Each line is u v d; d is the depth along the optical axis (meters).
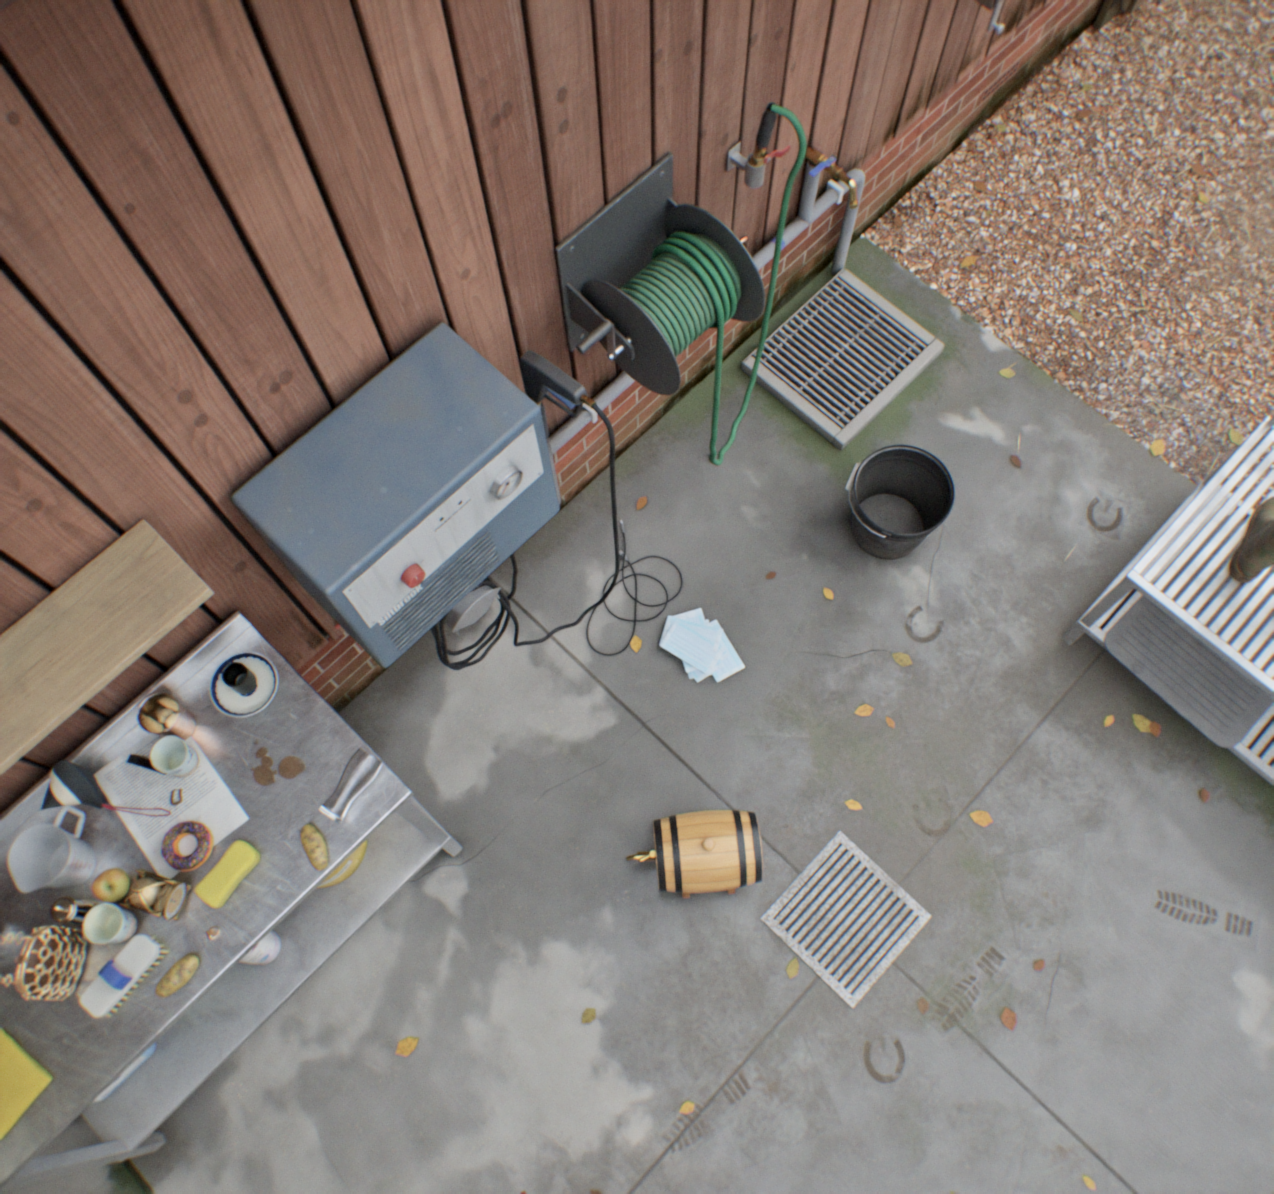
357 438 2.190
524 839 3.205
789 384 3.665
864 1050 3.002
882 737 3.299
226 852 2.308
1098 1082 2.970
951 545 3.510
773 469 3.607
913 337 3.719
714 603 3.449
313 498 2.146
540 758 3.286
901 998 3.047
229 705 2.448
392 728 3.321
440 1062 3.002
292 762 2.415
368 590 2.184
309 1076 2.993
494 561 2.565
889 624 3.421
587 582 3.477
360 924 2.911
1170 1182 2.887
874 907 3.127
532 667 3.383
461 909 3.139
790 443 3.639
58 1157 2.439
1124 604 3.436
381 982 3.074
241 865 2.296
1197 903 3.127
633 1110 2.957
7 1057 2.203
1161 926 3.107
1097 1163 2.903
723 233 2.548
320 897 2.935
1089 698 3.334
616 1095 2.970
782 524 3.540
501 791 3.253
